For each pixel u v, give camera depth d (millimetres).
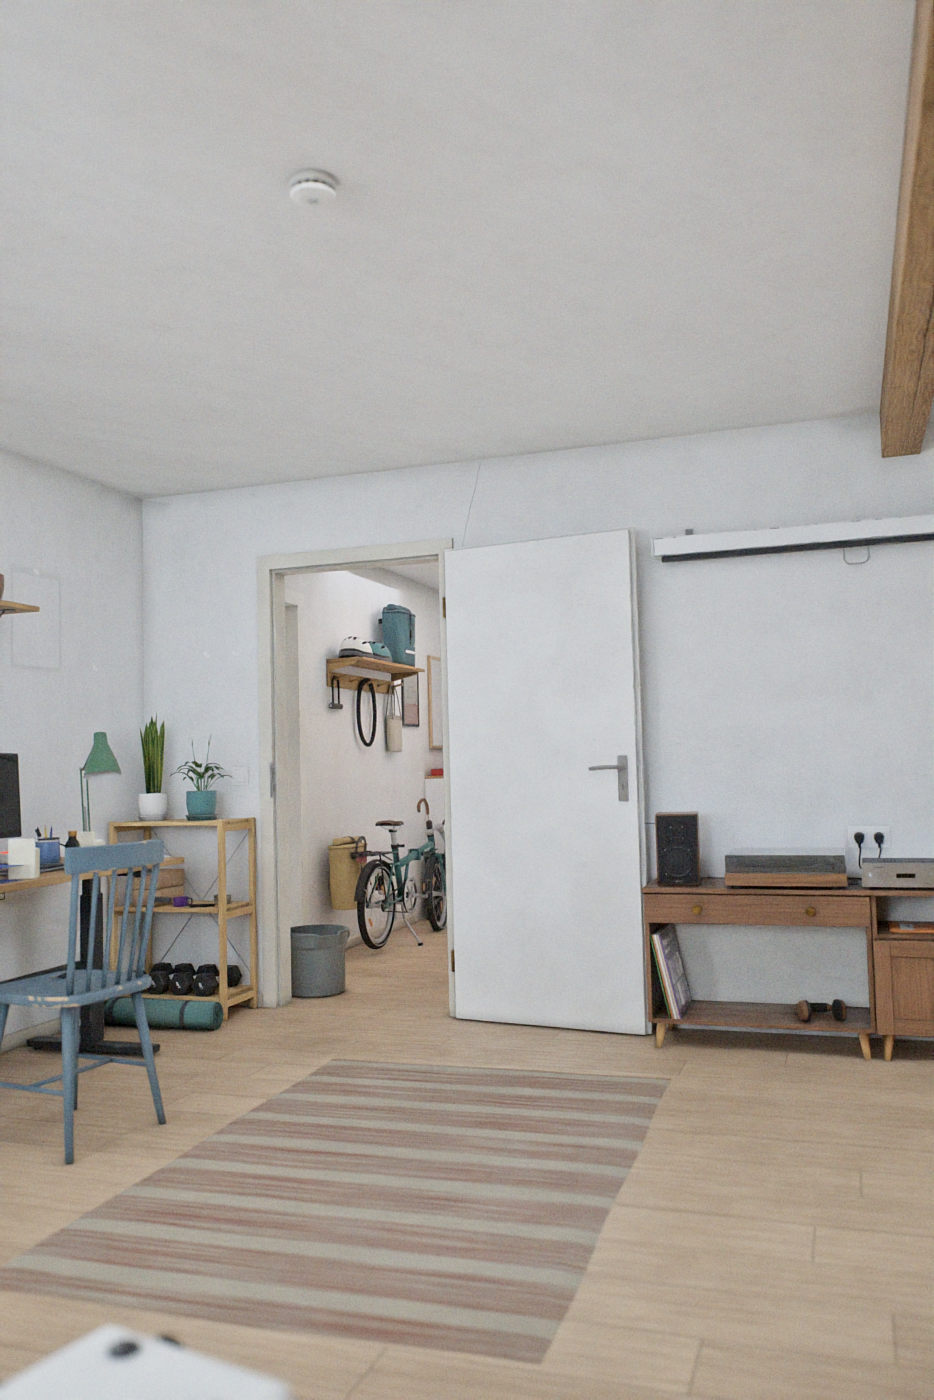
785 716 4403
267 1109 3524
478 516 4857
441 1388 1931
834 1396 1877
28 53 2053
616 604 4471
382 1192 2814
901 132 2388
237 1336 2127
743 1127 3254
